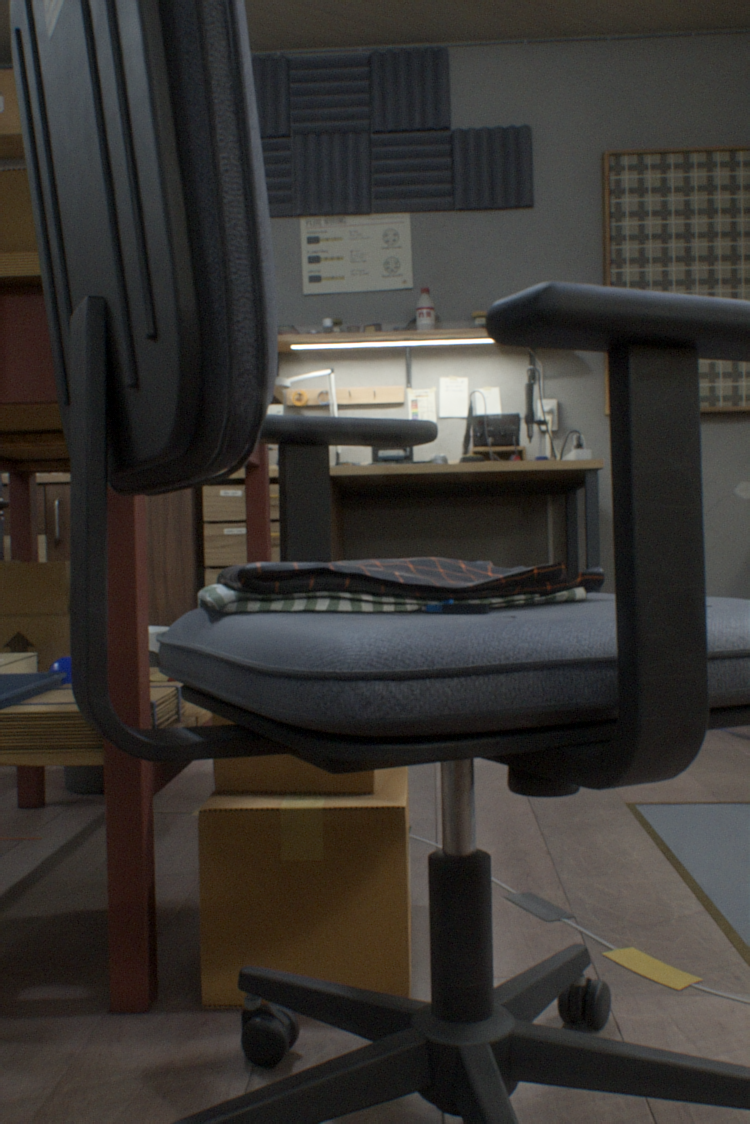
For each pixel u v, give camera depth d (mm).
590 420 4112
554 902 1581
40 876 1770
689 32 4071
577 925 1491
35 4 819
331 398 4092
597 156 4096
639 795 2243
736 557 4090
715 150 4005
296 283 4164
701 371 4027
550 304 564
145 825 1234
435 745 649
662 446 620
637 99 4085
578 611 769
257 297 598
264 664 684
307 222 4157
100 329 740
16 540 2245
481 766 2578
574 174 4101
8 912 1594
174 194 588
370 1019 963
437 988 886
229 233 590
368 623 683
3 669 1644
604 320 578
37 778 2252
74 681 782
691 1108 996
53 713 1286
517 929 1473
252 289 598
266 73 4128
